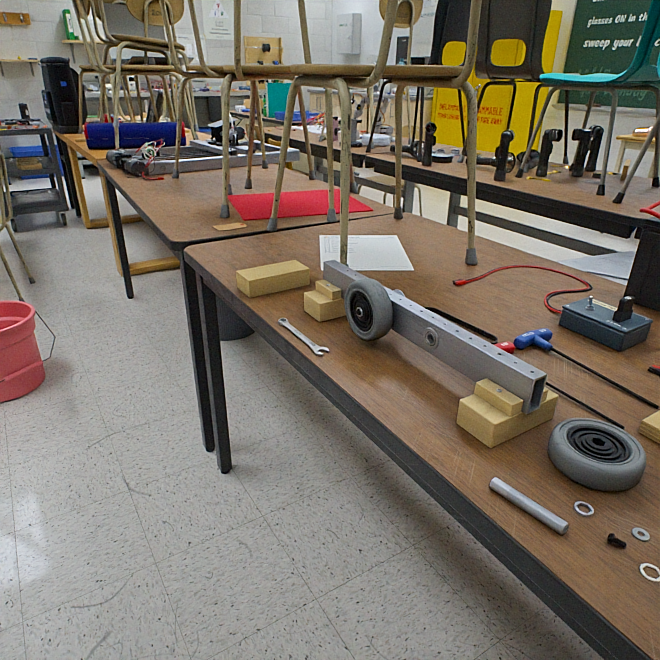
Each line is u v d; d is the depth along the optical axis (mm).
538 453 624
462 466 602
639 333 863
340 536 1422
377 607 1235
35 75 5896
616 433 612
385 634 1176
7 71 5750
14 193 4437
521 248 3768
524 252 1320
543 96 4858
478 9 969
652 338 899
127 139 2878
